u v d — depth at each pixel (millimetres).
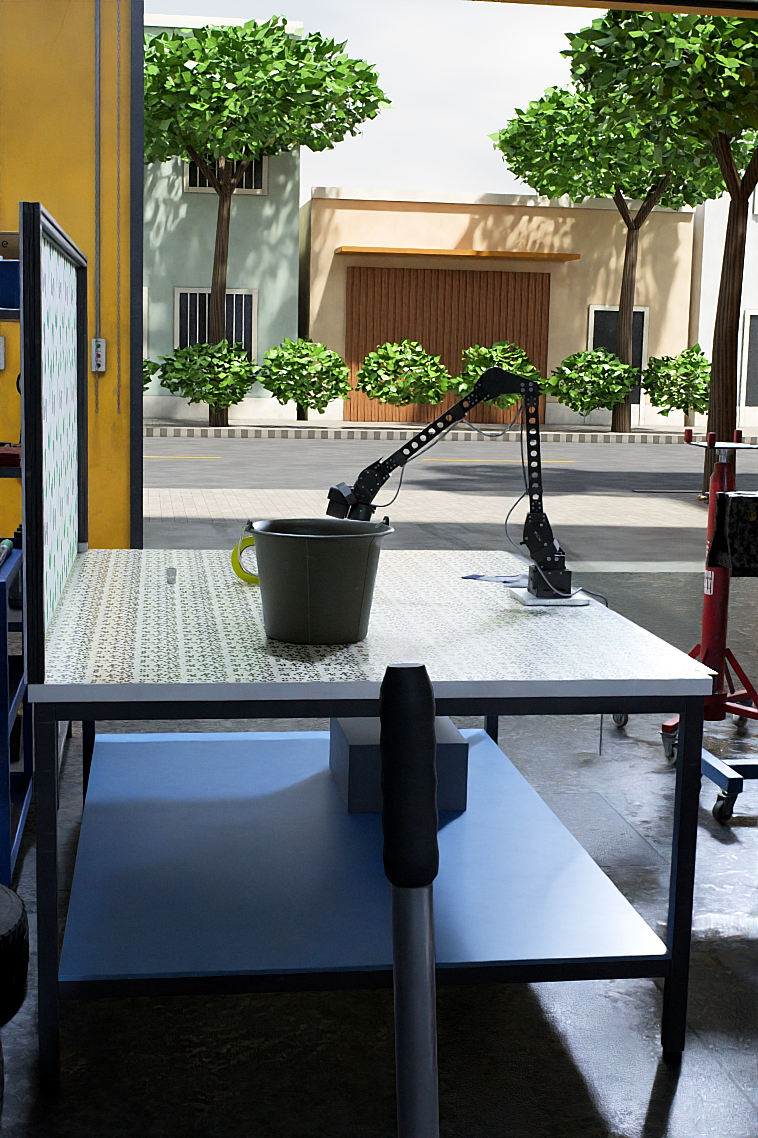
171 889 3330
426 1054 971
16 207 8780
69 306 4045
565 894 3355
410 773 955
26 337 2670
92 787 4073
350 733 3988
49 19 8652
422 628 3398
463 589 3957
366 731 4013
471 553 4650
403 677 955
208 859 3529
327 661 3021
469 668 2986
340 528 3383
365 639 3256
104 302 8935
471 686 2881
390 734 958
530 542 3762
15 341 8892
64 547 3853
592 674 2957
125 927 3107
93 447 9052
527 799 4057
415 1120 972
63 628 3300
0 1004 3203
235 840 3668
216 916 3179
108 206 8857
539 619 3544
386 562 4416
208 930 3102
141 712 2809
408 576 4158
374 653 3110
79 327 4418
